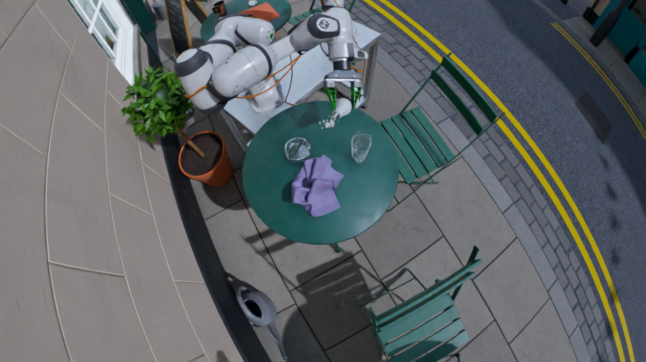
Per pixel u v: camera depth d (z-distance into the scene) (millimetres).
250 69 621
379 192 910
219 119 1918
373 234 1566
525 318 1295
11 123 310
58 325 286
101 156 742
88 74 775
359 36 1266
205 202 1662
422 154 1262
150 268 771
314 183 853
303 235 859
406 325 965
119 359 400
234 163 1767
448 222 1579
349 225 868
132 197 871
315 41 727
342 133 1003
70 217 475
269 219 881
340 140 992
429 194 1654
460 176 1699
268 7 1375
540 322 1267
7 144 291
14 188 296
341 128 1012
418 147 1277
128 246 703
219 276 1351
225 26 769
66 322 312
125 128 1028
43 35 455
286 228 868
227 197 1673
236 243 1557
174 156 1596
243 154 1792
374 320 714
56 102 528
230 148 1814
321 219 878
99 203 637
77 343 310
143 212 911
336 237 854
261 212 891
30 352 183
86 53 780
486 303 1368
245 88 655
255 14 1349
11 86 310
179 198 1359
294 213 888
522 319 1295
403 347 929
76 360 280
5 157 280
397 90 1989
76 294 384
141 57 1648
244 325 1267
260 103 1062
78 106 659
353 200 901
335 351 1308
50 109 488
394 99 1953
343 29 730
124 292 568
